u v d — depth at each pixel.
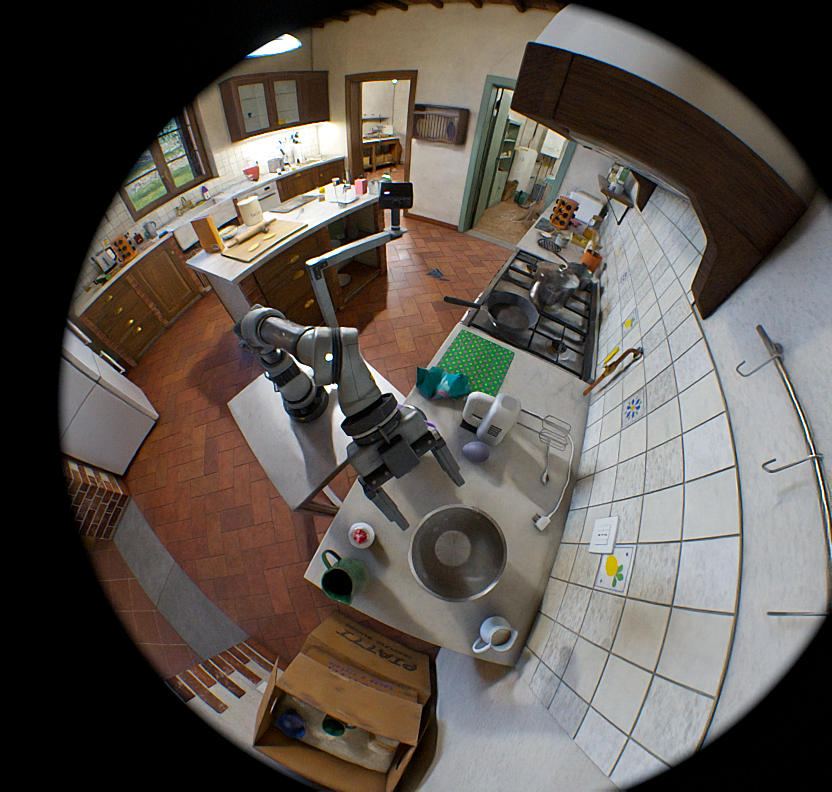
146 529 0.814
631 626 0.264
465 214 2.925
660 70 0.118
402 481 0.641
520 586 0.558
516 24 0.780
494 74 1.317
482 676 0.539
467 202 2.766
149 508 0.888
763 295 0.247
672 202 0.635
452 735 0.406
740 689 0.075
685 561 0.249
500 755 0.242
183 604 0.710
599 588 0.387
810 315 0.154
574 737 0.180
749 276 0.281
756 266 0.262
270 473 0.663
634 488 0.450
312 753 0.288
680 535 0.283
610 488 0.536
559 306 1.112
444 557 0.565
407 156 2.386
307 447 0.735
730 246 0.269
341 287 2.070
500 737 0.289
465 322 1.028
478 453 0.662
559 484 0.717
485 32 0.909
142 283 1.066
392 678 0.669
